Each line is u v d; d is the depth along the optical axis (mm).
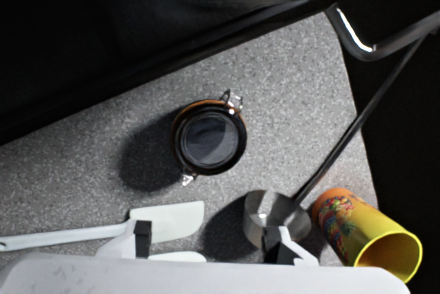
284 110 430
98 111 396
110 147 411
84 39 398
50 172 409
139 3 396
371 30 1349
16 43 388
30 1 376
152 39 410
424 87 1464
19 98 407
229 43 445
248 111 423
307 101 431
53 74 405
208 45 520
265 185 459
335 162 465
